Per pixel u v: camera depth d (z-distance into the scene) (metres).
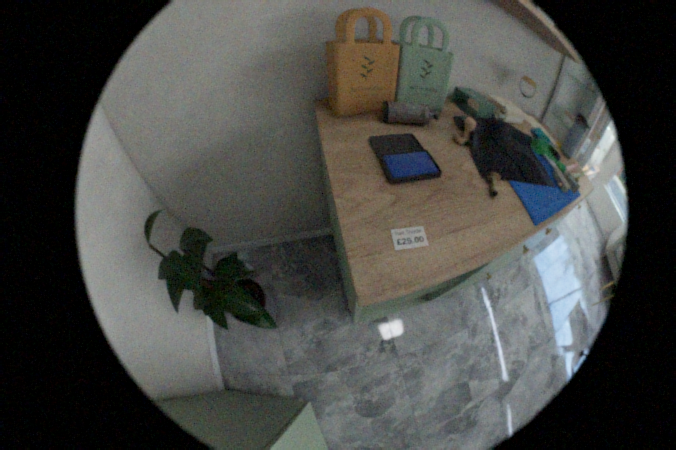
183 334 0.608
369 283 0.272
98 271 0.205
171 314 0.586
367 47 0.362
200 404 0.327
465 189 0.369
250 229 1.099
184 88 0.391
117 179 0.370
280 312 1.016
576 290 0.845
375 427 0.590
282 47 0.423
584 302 0.732
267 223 1.092
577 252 1.071
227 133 0.603
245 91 0.504
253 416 0.373
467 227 0.320
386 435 0.543
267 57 0.435
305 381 0.781
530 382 0.533
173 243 0.784
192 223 0.919
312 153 0.792
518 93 0.643
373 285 0.270
